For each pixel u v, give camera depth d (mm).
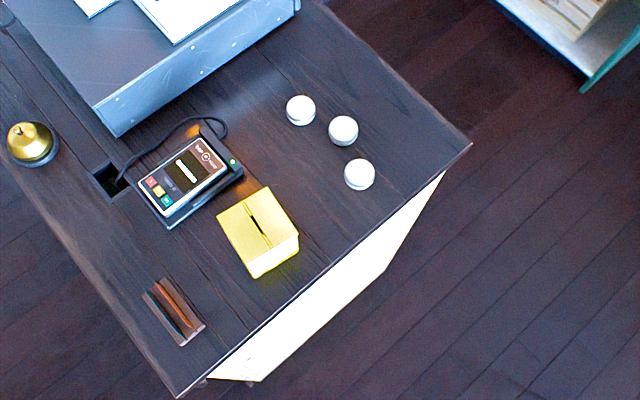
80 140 889
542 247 1789
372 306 1713
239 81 933
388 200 859
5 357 1643
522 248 1787
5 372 1628
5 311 1692
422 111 917
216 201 854
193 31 829
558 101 1988
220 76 936
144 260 819
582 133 1943
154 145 878
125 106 835
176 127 897
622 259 1779
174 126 894
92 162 875
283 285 808
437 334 1685
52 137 871
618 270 1765
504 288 1739
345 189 865
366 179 848
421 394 1622
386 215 850
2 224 1792
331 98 924
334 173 874
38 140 845
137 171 871
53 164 873
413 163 882
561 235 1805
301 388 1623
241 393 1616
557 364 1658
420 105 921
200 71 904
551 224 1818
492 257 1775
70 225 837
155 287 785
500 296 1730
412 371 1645
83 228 836
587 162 1902
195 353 772
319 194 861
